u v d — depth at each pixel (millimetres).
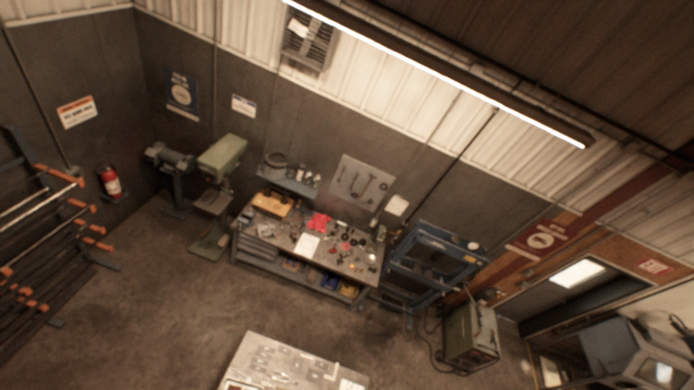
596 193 2693
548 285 3998
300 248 3250
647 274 3178
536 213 2970
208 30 2494
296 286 3852
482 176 2824
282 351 2507
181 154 3321
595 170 2529
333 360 3401
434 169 2894
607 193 2666
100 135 2736
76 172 2600
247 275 3715
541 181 2738
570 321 4031
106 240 3393
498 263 3594
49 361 2559
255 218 3310
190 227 3876
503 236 3280
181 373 2827
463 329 3629
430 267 3522
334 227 3635
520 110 1573
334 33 2121
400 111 2591
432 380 3661
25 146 2083
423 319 4210
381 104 2584
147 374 2733
